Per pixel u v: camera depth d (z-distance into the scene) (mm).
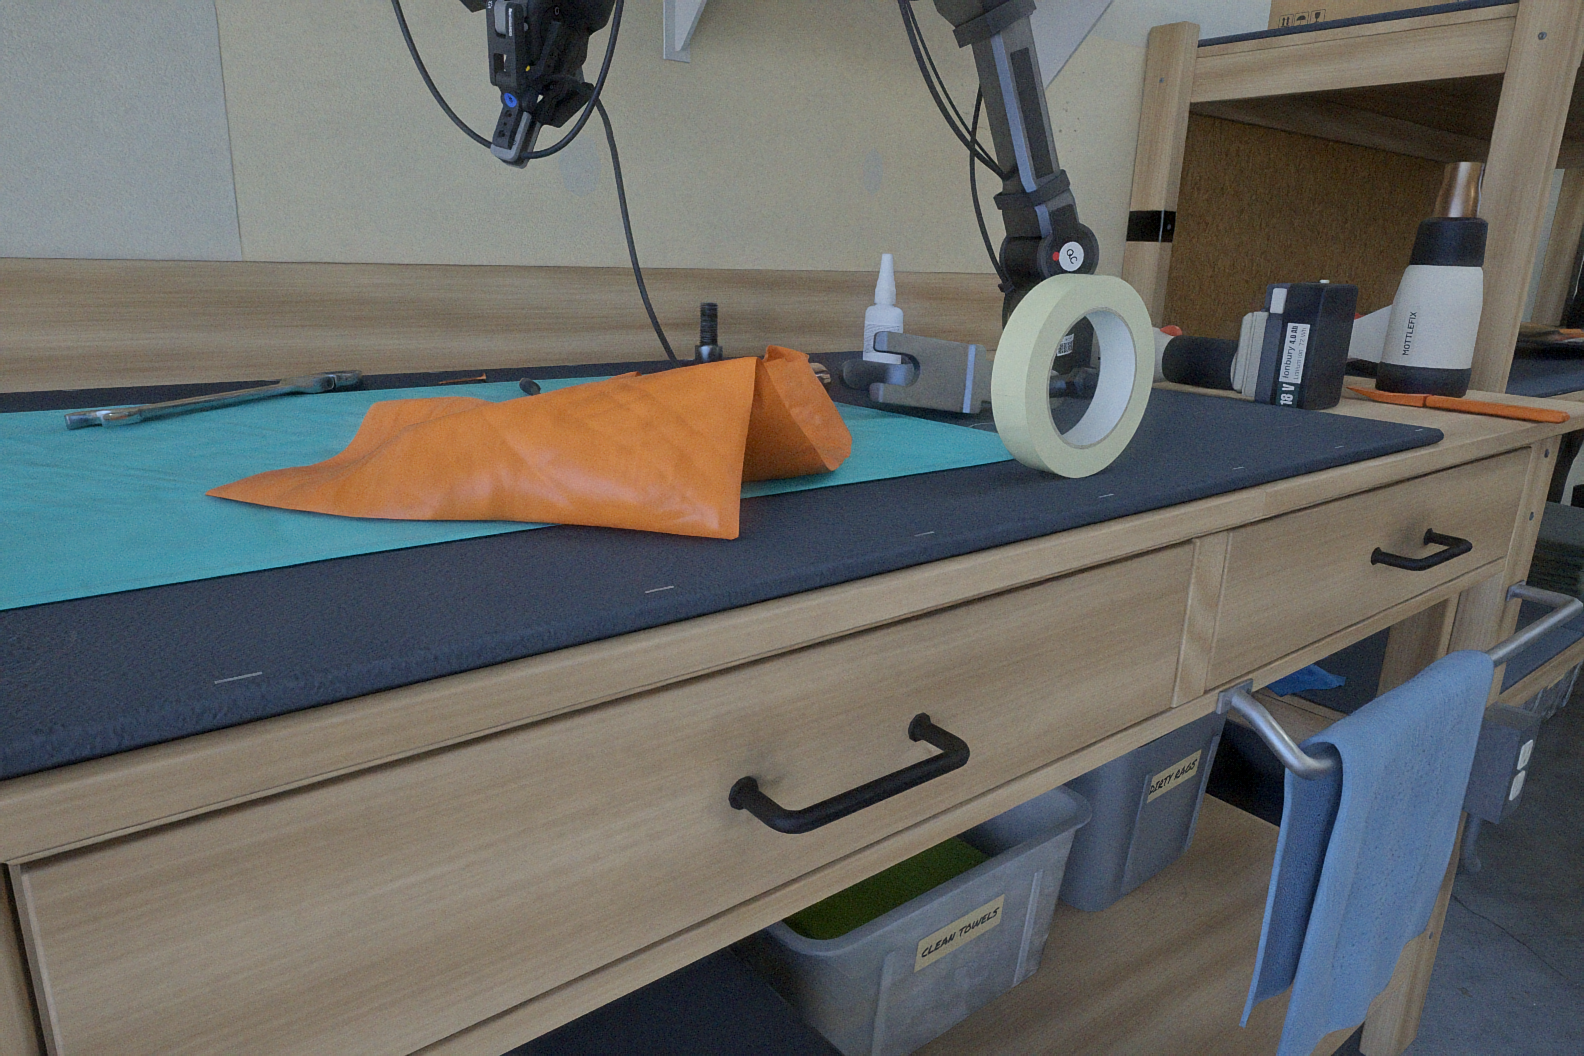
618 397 452
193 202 824
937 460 609
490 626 332
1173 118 1524
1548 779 1988
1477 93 1745
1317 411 880
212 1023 320
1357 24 1347
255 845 315
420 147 924
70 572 363
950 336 1391
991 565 467
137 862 295
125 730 263
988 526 475
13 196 753
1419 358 1078
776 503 503
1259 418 829
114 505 451
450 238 959
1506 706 1156
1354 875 764
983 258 1425
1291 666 782
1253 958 1121
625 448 435
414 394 791
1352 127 1959
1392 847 796
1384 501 822
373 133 897
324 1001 342
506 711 326
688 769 420
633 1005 725
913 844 529
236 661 298
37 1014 312
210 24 804
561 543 425
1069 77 1450
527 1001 400
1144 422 789
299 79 851
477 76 941
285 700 287
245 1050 328
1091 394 732
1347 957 796
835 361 1142
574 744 381
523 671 328
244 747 277
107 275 784
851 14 1188
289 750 285
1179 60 1503
